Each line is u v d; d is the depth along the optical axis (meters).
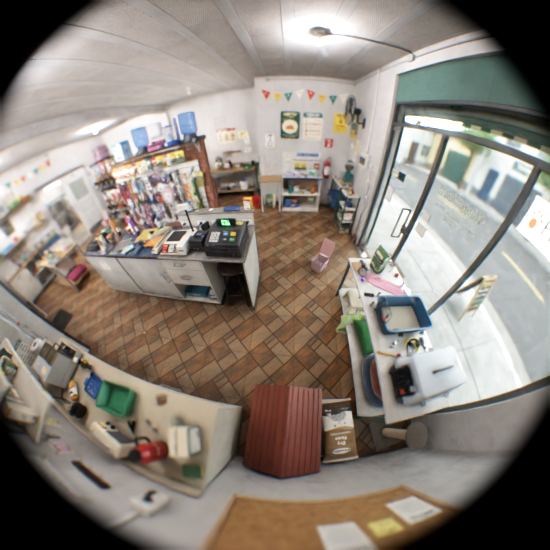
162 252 1.572
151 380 1.447
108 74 0.846
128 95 1.664
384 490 0.344
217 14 0.552
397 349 1.038
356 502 0.317
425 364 0.700
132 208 3.036
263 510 0.316
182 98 3.004
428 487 0.250
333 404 1.183
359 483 0.487
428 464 0.441
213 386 1.473
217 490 0.433
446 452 0.475
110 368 0.784
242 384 1.500
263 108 2.777
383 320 1.112
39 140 1.209
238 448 1.045
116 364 1.509
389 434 0.907
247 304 2.169
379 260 1.514
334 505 0.325
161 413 0.650
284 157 3.486
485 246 0.671
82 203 3.550
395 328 1.135
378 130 1.854
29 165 1.643
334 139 3.089
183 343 1.811
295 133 3.102
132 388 0.722
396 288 1.451
